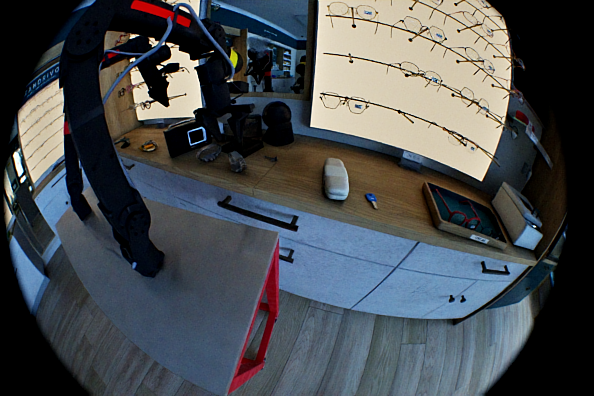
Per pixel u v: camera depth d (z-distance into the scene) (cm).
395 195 41.2
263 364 49.1
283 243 55.5
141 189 81.7
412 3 19.9
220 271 25.8
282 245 56.4
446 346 45.9
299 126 70.0
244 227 33.5
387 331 67.2
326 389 45.2
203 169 47.6
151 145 64.2
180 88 70.6
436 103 39.2
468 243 27.0
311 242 50.2
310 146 61.9
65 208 69.9
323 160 53.7
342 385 46.0
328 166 43.7
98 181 12.5
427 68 33.8
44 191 41.3
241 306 21.5
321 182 44.2
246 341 19.7
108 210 14.8
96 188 12.5
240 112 33.0
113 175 14.7
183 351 14.4
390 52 36.5
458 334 48.3
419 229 31.8
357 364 54.8
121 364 30.6
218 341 16.9
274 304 55.8
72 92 5.4
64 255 65.7
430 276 41.2
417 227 32.3
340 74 47.9
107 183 13.9
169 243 28.7
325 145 63.6
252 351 62.3
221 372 13.2
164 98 42.1
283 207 45.7
